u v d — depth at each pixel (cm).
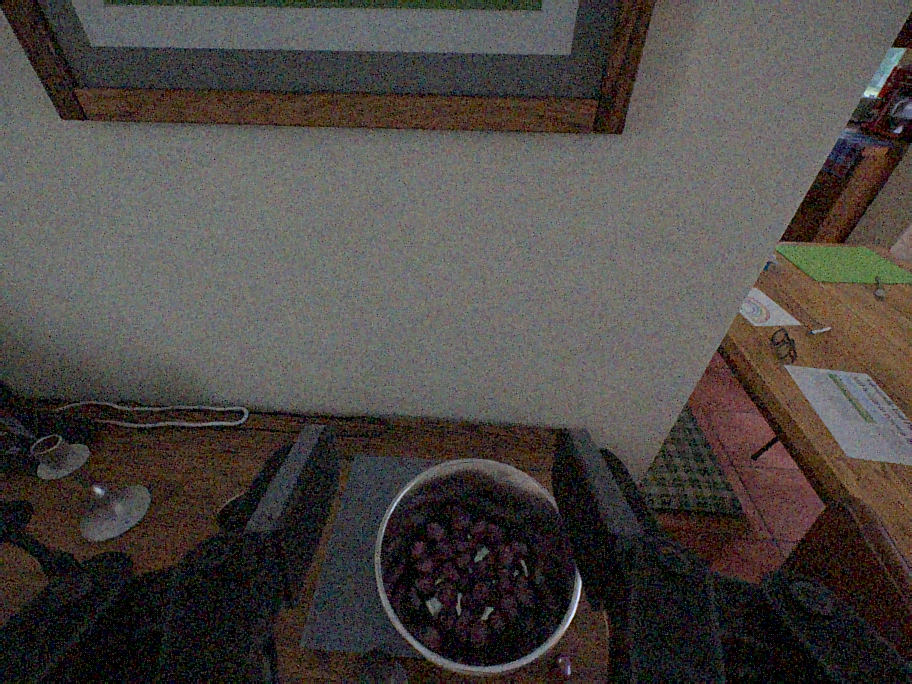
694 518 104.5
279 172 49.0
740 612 6.5
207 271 58.8
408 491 52.2
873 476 80.1
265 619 7.2
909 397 97.0
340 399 75.1
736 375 121.0
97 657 6.0
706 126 43.0
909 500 76.2
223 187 50.6
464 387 70.9
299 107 42.2
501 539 57.4
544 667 46.6
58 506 61.0
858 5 36.2
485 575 51.3
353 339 65.4
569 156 45.8
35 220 55.2
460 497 57.2
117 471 65.7
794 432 90.8
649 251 52.5
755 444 178.2
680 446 116.9
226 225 53.9
